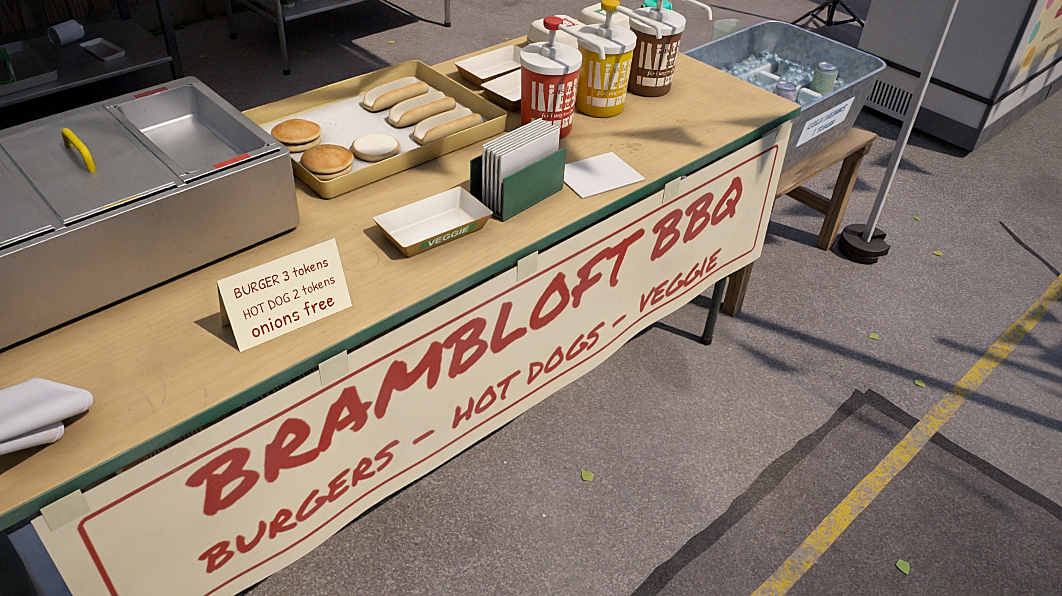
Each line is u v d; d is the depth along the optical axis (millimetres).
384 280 1419
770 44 2730
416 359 1443
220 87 3604
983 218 3100
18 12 3568
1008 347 2545
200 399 1193
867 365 2456
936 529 2020
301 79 3697
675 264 1938
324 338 1303
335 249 1319
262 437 1273
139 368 1234
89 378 1213
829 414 2297
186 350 1267
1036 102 3741
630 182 1690
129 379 1216
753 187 2020
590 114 1900
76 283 1259
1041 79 3618
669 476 2107
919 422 2288
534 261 1540
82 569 1154
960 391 2388
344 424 1396
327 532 1502
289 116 1830
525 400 1767
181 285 1383
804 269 2802
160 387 1207
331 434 1384
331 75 3741
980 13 3171
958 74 3327
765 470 2135
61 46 3350
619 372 2384
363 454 1475
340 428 1393
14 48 3279
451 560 1894
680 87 2045
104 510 1131
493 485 2060
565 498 2040
